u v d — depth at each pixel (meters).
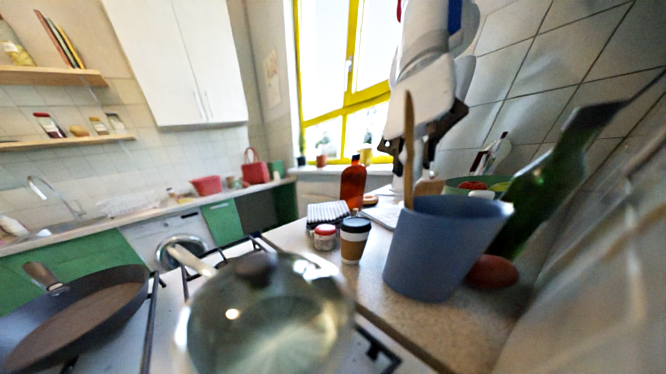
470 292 0.282
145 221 1.275
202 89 1.296
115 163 1.413
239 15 1.442
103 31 1.130
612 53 0.442
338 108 1.199
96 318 0.299
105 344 0.301
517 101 0.579
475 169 0.626
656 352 0.068
